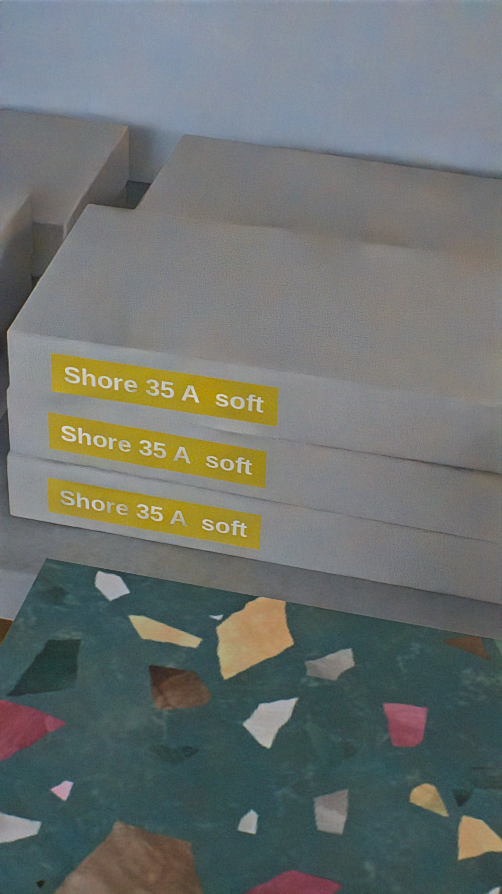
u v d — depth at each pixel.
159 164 1.090
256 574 0.775
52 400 0.753
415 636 0.395
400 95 1.025
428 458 0.727
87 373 0.740
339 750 0.366
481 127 1.024
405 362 0.727
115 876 0.337
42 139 0.961
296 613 0.400
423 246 0.878
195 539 0.783
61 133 0.967
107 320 0.746
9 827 0.346
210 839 0.345
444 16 0.990
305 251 0.800
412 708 0.377
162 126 1.074
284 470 0.749
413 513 0.744
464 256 0.801
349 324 0.750
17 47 1.067
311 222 0.894
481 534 0.741
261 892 0.335
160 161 1.089
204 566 0.778
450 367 0.725
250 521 0.769
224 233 0.811
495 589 0.758
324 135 1.052
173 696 0.377
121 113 1.076
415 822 0.350
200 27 1.030
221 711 0.374
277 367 0.721
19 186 0.916
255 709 0.375
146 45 1.045
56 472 0.780
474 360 0.730
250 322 0.749
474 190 0.929
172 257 0.792
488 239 0.886
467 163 1.040
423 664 0.388
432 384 0.715
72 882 0.335
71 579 0.407
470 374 0.722
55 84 1.075
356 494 0.746
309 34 1.016
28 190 0.912
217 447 0.750
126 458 0.767
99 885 0.335
